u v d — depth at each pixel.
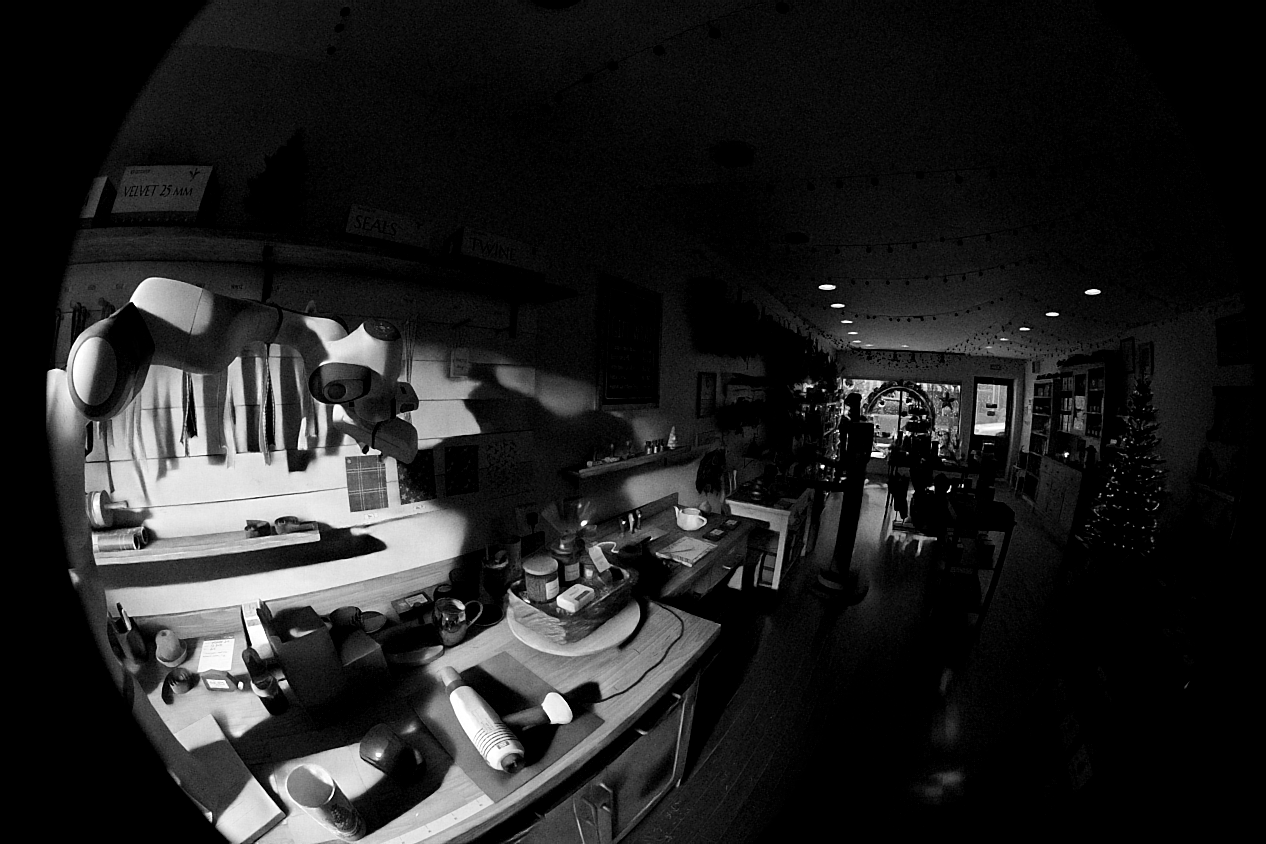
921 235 1.537
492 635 0.746
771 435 3.508
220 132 0.267
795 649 1.787
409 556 0.875
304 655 0.328
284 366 0.571
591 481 1.508
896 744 0.931
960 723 0.896
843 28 0.488
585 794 0.492
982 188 0.941
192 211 0.235
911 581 2.365
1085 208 0.668
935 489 3.373
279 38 0.243
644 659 0.724
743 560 1.791
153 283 0.125
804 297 3.267
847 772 0.863
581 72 0.756
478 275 0.839
